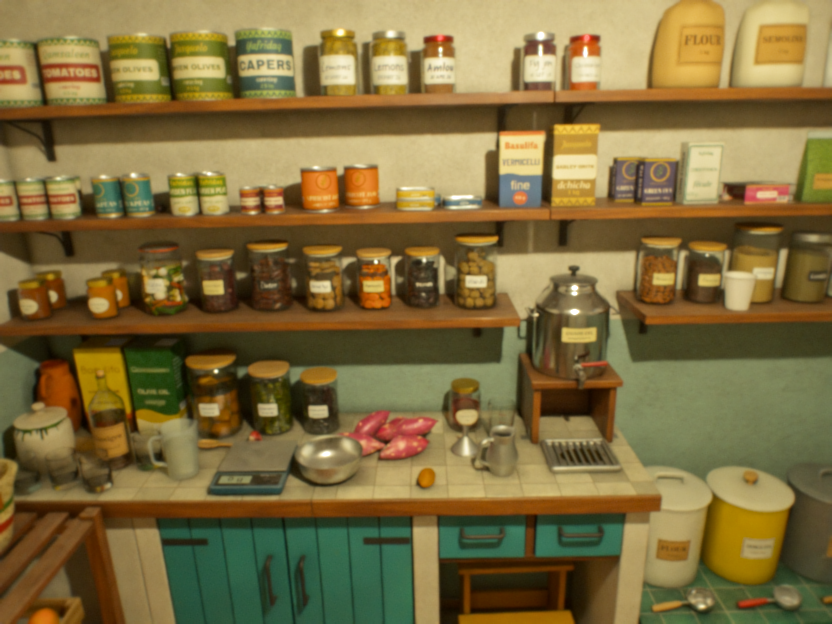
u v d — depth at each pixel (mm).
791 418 2091
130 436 1793
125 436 1762
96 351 1902
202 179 1652
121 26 1756
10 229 1651
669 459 2143
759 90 1520
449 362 2047
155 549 1707
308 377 1919
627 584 1720
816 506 1837
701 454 2136
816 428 2101
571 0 1721
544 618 2004
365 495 1620
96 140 1852
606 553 1690
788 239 1911
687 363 2036
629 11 1727
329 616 1767
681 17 1548
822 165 1632
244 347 2041
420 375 2062
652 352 2027
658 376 2051
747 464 2145
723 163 1846
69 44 1578
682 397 2073
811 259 1734
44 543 1495
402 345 2031
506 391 2075
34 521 1596
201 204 1684
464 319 1710
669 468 1995
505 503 1592
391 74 1643
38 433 1710
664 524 1825
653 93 1527
